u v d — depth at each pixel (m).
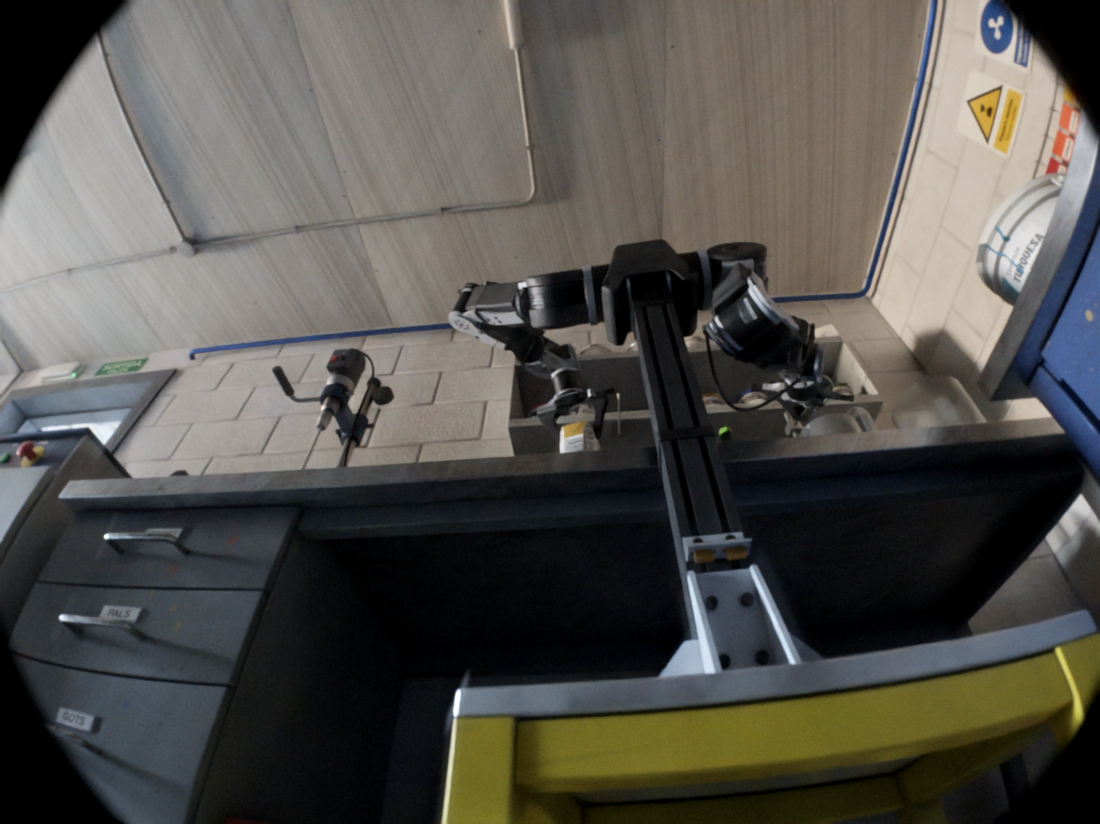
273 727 0.660
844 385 1.473
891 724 0.235
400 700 1.106
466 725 0.268
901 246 1.880
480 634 1.114
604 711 0.264
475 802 0.239
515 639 1.132
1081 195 0.462
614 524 0.837
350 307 2.272
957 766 0.334
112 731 0.542
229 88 1.646
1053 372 0.592
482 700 0.276
